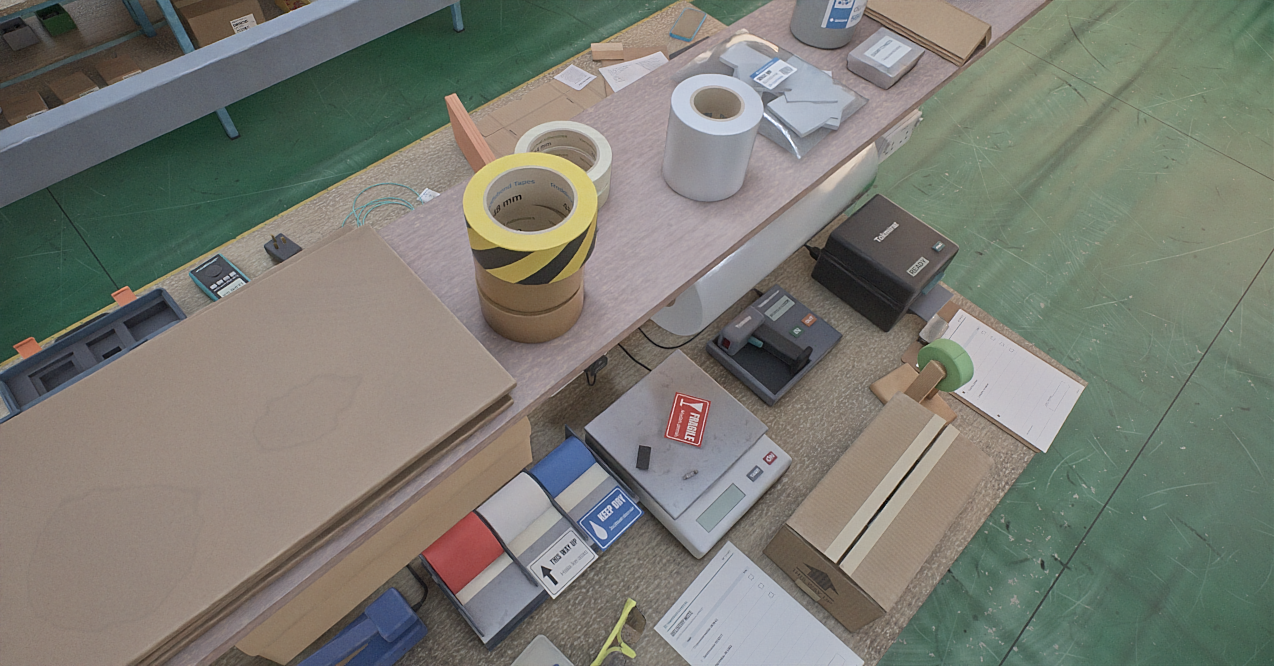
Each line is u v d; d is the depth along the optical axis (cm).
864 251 148.2
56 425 58.2
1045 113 337.1
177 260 264.7
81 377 113.6
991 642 203.1
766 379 146.5
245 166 293.1
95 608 50.6
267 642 77.1
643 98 90.2
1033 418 145.9
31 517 54.0
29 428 57.9
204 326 64.1
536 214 67.2
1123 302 275.1
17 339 242.8
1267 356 264.0
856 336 156.0
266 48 55.8
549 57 342.9
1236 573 217.7
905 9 99.2
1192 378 256.9
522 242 57.5
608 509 122.9
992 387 149.7
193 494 55.5
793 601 123.8
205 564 52.7
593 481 125.7
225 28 304.3
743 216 79.7
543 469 124.5
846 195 118.2
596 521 121.6
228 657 114.9
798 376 145.5
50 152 49.6
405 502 59.9
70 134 49.7
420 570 123.9
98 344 149.3
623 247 76.3
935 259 147.9
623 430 130.4
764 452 132.0
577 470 125.6
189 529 54.0
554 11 364.1
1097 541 221.2
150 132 53.6
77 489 55.3
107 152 52.3
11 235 267.5
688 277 74.5
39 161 49.4
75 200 278.5
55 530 53.5
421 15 64.0
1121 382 254.5
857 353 153.6
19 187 49.6
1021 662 200.5
